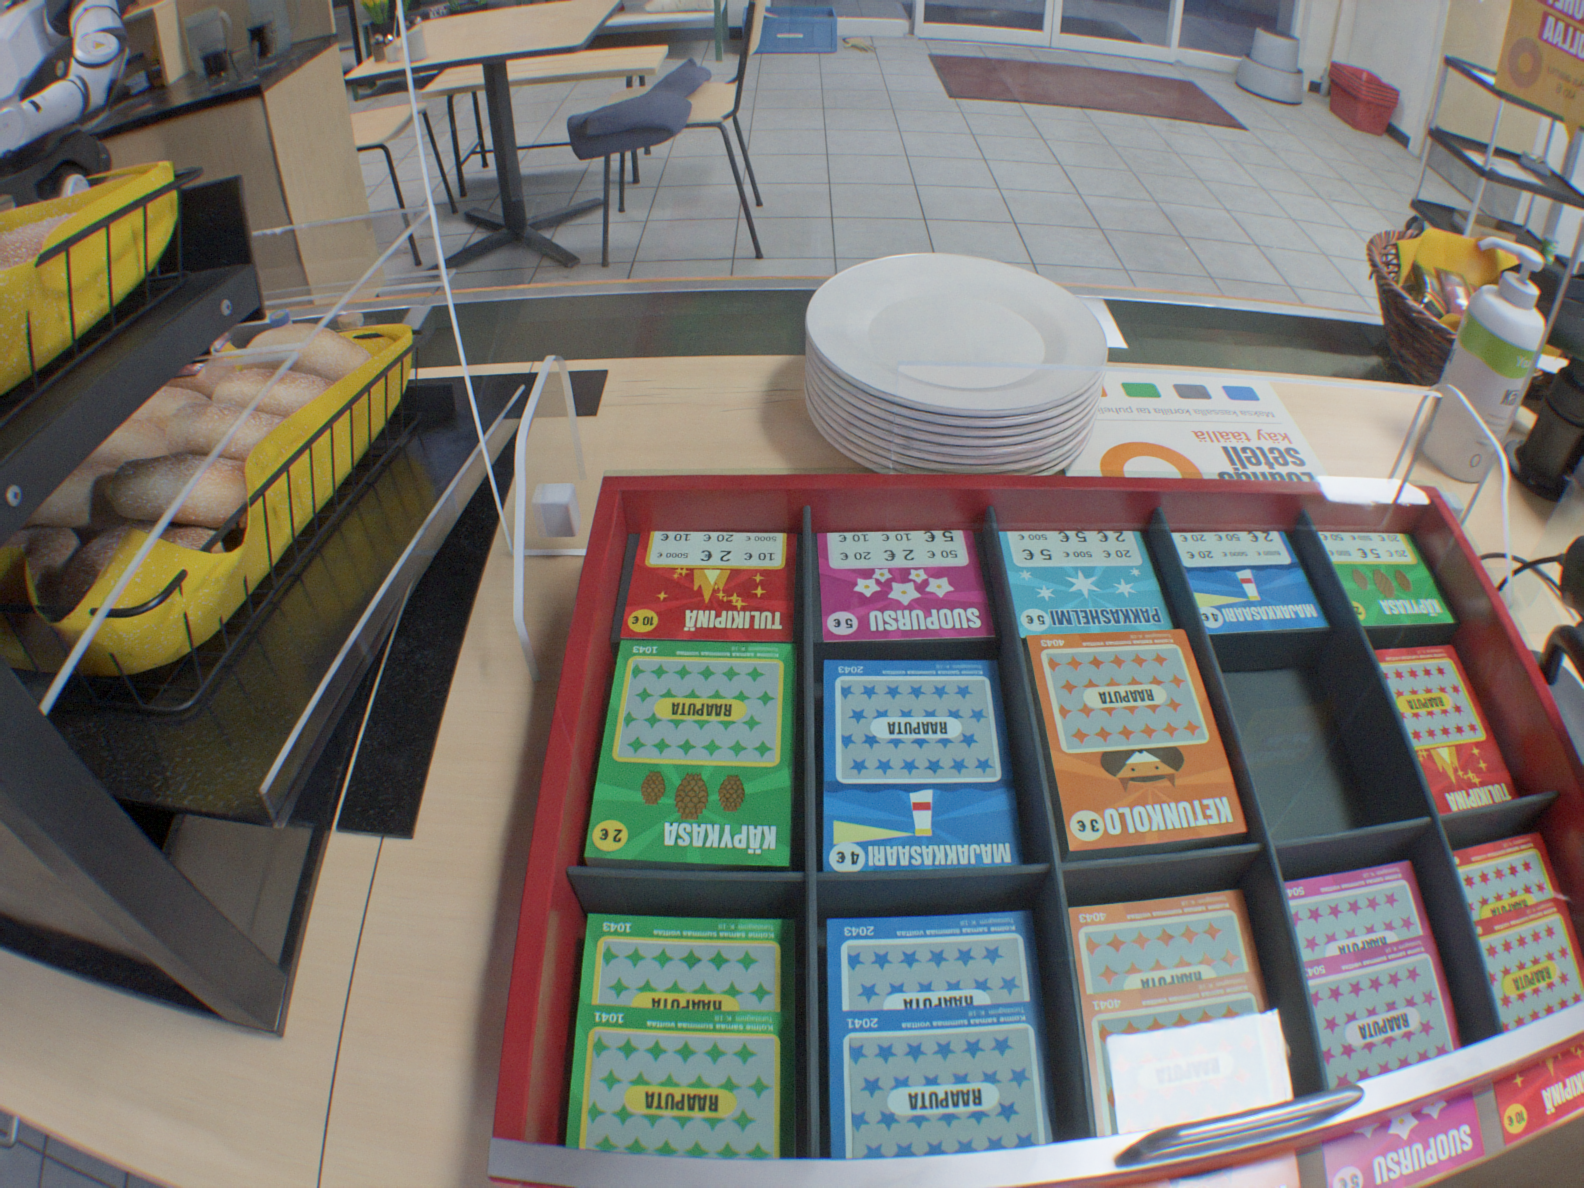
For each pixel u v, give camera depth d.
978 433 0.576
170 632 0.347
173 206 0.322
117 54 0.971
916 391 0.584
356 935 0.401
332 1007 0.372
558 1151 0.268
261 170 1.879
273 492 0.460
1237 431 0.680
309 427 0.500
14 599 0.357
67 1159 0.907
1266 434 0.679
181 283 0.340
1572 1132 0.555
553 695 0.510
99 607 0.317
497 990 0.387
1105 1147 0.267
